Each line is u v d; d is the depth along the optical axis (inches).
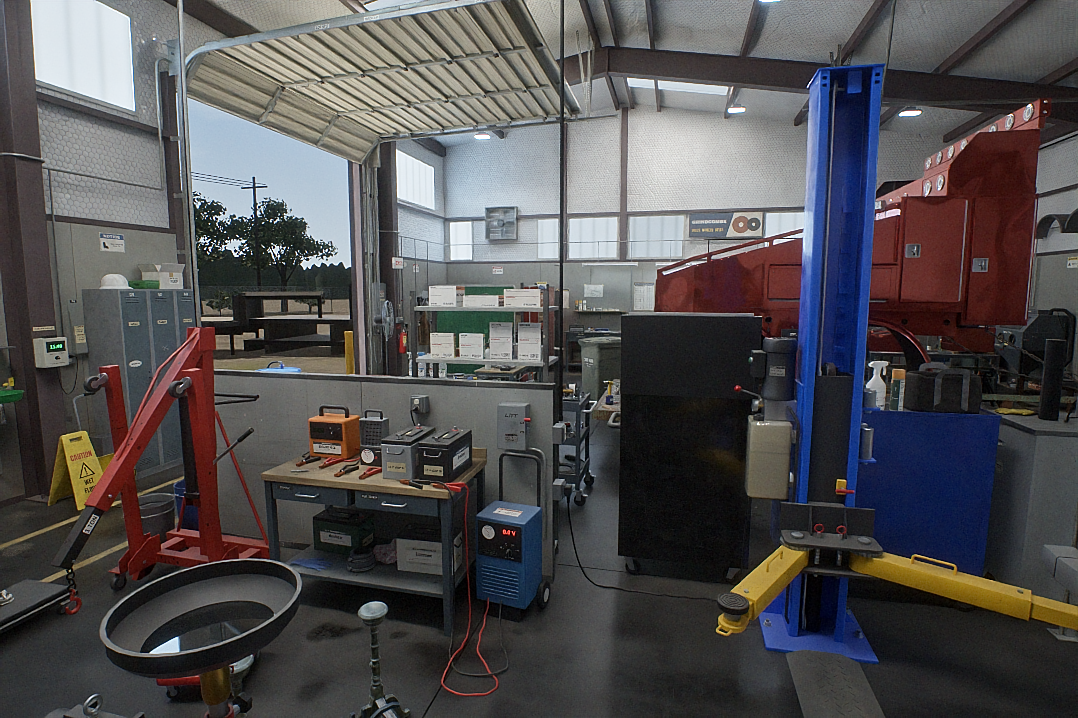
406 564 121.44
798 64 328.85
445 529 109.66
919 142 423.34
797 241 204.96
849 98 104.73
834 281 109.09
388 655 106.39
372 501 112.76
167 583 51.15
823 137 99.25
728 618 83.64
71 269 196.16
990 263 187.52
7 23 163.16
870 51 306.67
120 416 123.52
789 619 110.84
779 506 132.14
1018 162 185.02
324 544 130.30
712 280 213.86
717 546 129.64
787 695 95.27
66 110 195.27
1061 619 81.79
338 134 336.93
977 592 88.43
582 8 301.22
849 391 103.86
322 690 96.63
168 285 222.19
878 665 102.59
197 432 117.49
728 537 128.78
